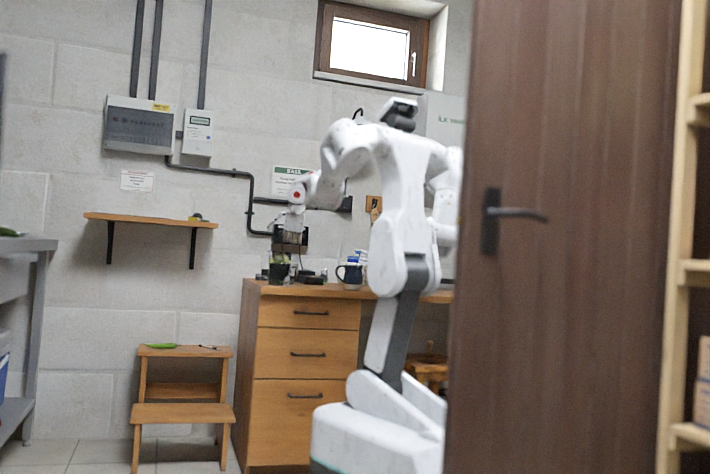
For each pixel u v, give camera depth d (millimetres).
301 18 3008
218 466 2494
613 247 1508
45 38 2669
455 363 1336
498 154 1371
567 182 1450
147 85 2791
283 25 2981
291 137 2990
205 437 2856
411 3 3259
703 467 1636
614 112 1508
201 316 2856
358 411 2059
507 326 1382
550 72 1429
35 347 2572
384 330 2067
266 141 2953
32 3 2653
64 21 2690
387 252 2008
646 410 1553
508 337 1383
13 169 2628
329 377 2447
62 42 2689
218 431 2624
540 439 1420
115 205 2748
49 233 2668
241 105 2918
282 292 2364
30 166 2647
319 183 2130
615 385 1512
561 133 1443
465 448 1339
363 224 3096
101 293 2730
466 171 1356
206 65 2844
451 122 3076
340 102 3064
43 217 2661
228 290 2894
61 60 2685
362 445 1817
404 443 1740
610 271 1504
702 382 1462
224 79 2895
